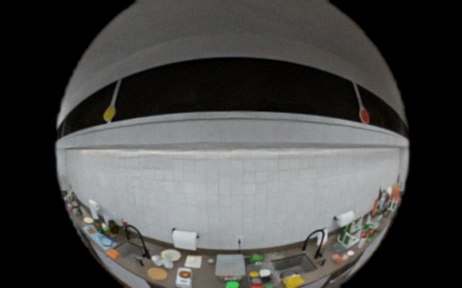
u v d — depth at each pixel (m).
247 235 1.218
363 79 1.370
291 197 1.246
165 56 1.372
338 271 0.531
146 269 0.675
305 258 0.978
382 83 1.302
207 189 1.255
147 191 1.251
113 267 0.529
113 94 0.640
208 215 1.236
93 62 0.986
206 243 1.210
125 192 1.247
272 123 0.641
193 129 0.640
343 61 1.386
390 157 1.261
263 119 0.641
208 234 1.219
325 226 1.210
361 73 1.381
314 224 1.217
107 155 1.280
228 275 0.834
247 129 0.639
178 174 1.266
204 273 0.841
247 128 0.639
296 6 0.721
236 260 1.081
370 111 0.636
